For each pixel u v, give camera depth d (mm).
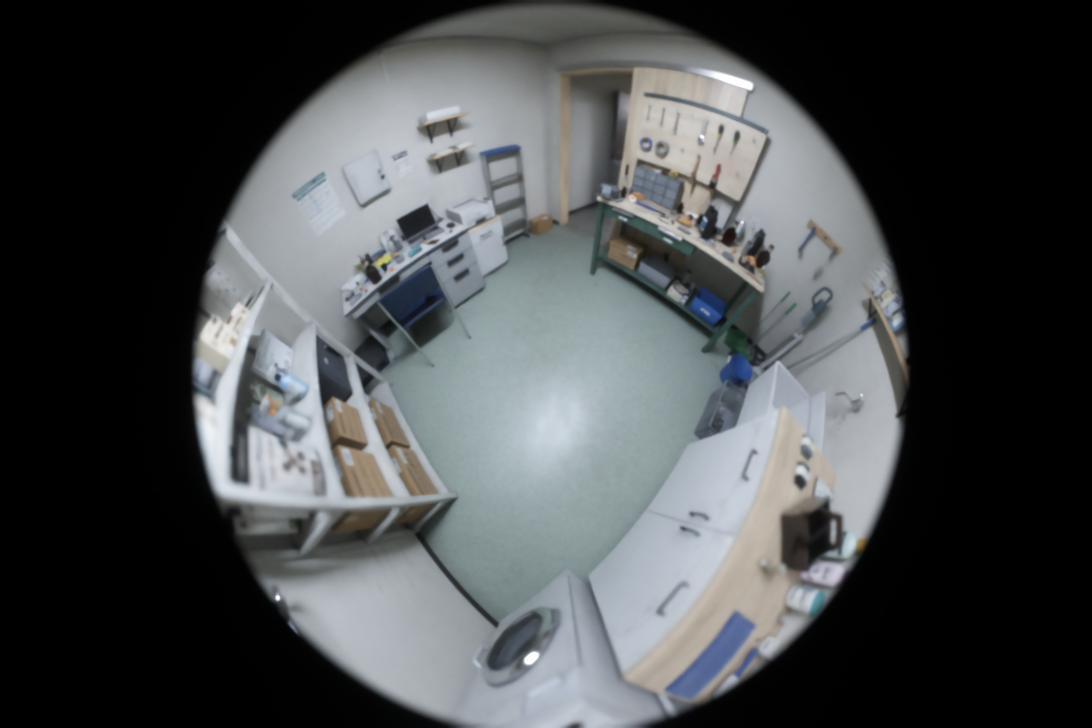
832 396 562
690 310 1671
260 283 595
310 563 282
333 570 352
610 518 1132
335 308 1324
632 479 1240
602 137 2074
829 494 294
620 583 653
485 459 1328
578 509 1170
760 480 451
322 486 386
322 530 332
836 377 569
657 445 1333
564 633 424
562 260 2276
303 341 706
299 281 905
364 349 1690
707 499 659
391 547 752
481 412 1483
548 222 2528
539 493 1225
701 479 812
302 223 689
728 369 1416
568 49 650
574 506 1180
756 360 1551
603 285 2063
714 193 1112
